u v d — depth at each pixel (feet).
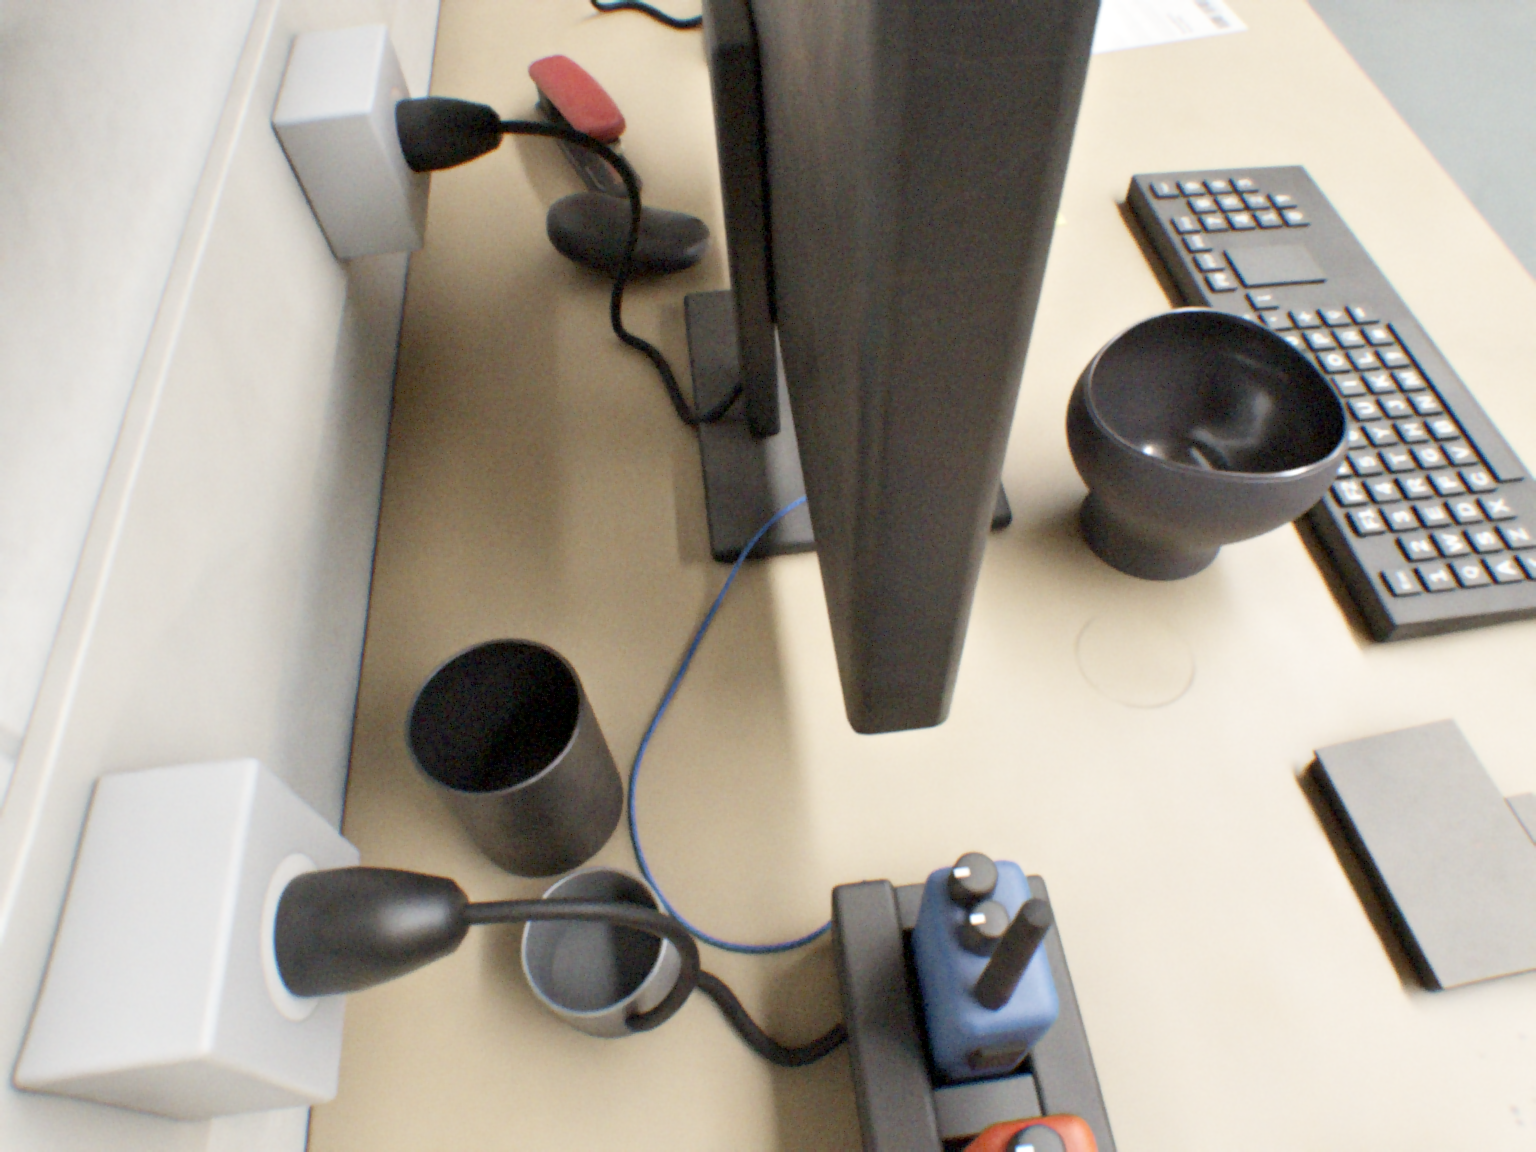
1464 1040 1.407
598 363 2.224
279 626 1.445
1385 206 2.396
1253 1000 1.450
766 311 1.763
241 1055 0.903
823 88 0.825
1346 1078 1.388
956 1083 1.272
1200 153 2.536
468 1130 1.405
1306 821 1.590
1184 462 1.887
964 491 0.945
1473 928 1.438
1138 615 1.809
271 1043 0.958
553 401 2.167
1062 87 0.627
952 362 0.807
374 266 2.213
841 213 0.813
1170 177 2.384
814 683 1.762
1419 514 1.817
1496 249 2.297
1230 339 1.768
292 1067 0.991
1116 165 2.523
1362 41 7.109
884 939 1.323
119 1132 0.973
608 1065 1.444
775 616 1.842
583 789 1.451
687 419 2.088
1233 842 1.577
